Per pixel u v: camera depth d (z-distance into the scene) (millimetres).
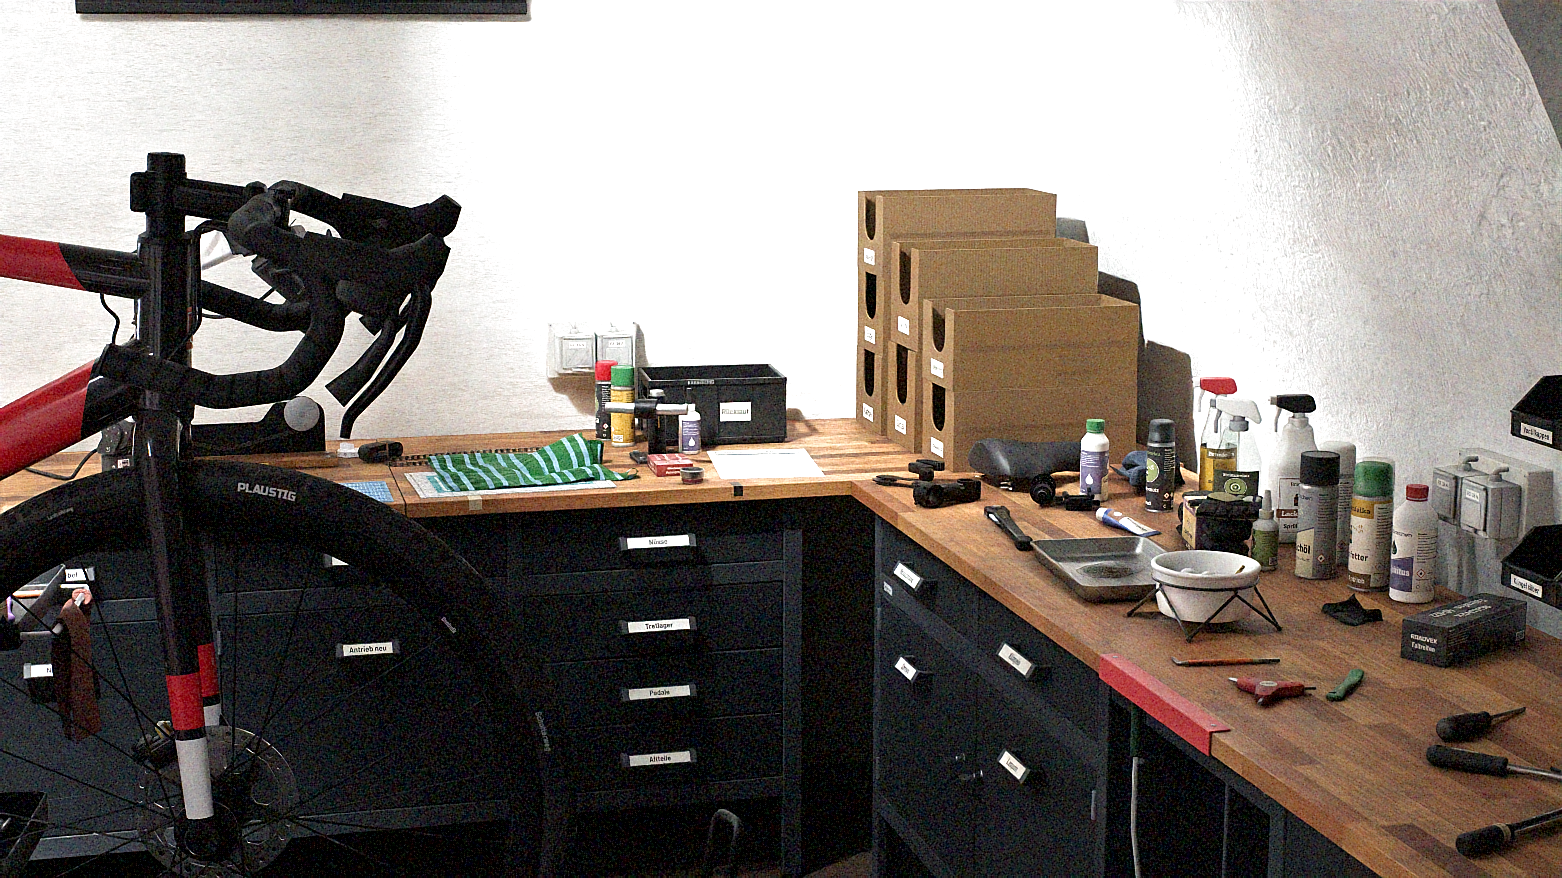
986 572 3794
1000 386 4611
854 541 5326
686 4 4998
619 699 4534
